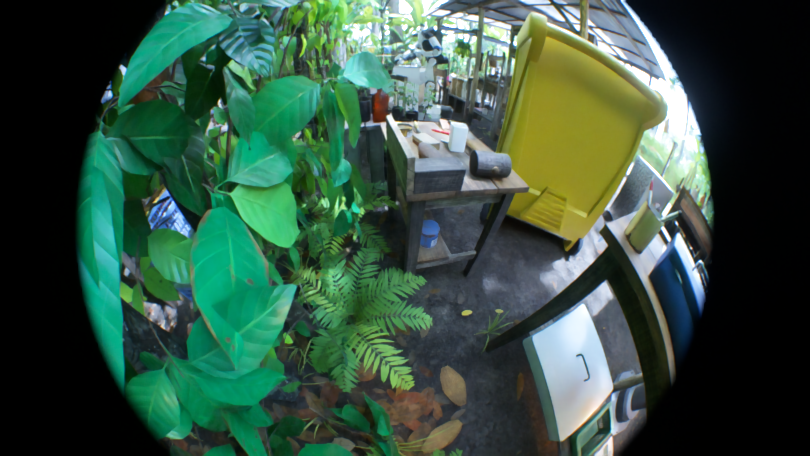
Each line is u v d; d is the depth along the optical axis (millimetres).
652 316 88
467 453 399
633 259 160
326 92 328
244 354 141
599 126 512
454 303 926
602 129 509
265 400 534
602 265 239
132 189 65
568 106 567
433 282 1013
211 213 164
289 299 200
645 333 98
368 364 553
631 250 173
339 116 389
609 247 213
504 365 678
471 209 1408
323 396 603
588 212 816
